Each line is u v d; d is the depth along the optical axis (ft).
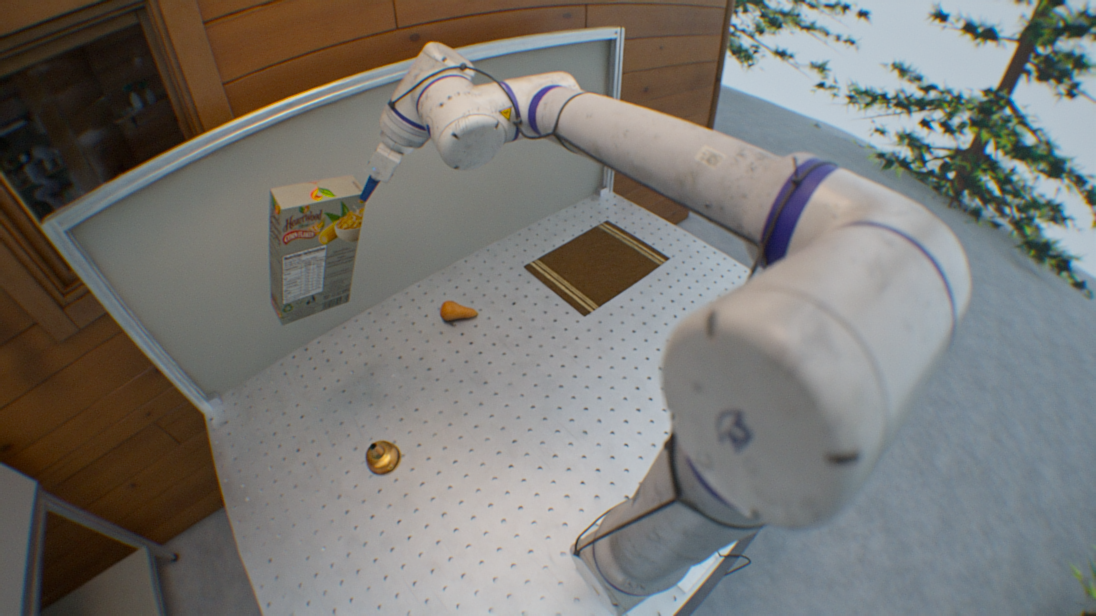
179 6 2.086
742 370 0.513
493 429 3.493
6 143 12.017
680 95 7.649
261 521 2.714
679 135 1.232
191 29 2.264
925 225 0.646
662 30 6.242
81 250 1.960
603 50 4.696
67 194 12.428
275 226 2.180
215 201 2.713
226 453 3.120
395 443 3.402
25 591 1.758
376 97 3.273
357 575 2.518
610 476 3.180
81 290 2.533
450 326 4.340
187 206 2.544
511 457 3.307
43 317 2.276
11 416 2.268
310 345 4.125
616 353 4.083
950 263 0.589
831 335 0.444
